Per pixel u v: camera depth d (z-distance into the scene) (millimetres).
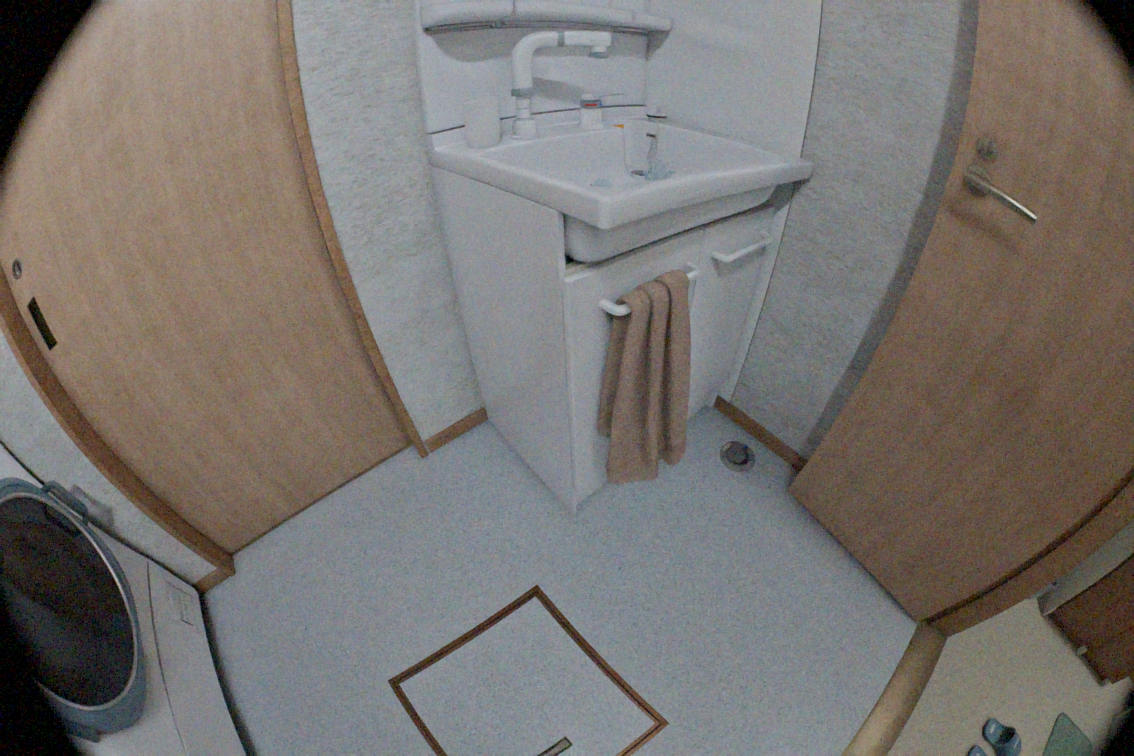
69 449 276
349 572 859
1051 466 346
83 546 259
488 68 591
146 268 384
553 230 473
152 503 524
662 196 425
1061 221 233
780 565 897
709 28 619
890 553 759
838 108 541
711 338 921
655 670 731
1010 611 620
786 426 1076
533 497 1057
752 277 896
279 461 844
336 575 847
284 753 452
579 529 991
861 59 437
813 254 772
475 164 538
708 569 905
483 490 1067
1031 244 301
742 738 592
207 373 594
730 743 587
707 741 598
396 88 534
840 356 835
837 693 628
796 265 822
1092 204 165
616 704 677
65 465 266
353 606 794
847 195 635
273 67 377
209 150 381
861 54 430
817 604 807
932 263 485
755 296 959
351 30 398
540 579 893
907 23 314
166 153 310
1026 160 247
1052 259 273
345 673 663
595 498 1057
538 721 645
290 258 635
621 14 574
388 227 705
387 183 647
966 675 540
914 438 635
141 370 450
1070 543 308
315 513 971
